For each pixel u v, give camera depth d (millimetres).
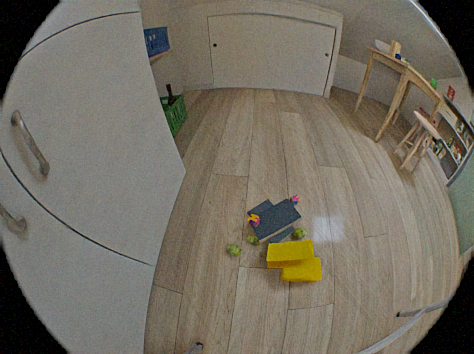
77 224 151
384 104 1671
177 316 368
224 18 941
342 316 320
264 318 373
